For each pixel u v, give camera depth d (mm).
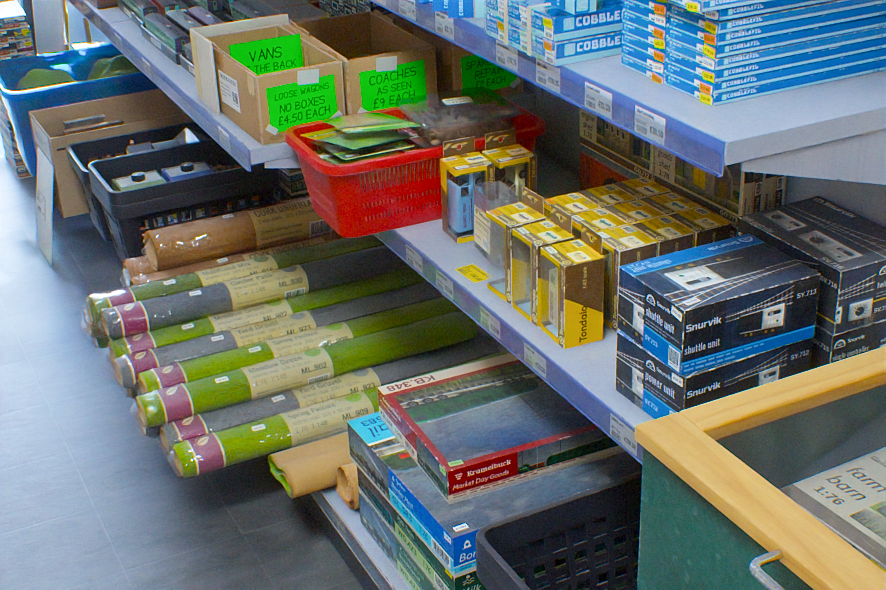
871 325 1658
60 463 2705
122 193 3023
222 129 2371
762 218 1744
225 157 3360
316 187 2208
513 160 2114
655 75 1599
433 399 2072
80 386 2987
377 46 2579
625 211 1908
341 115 2318
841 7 1538
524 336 1846
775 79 1536
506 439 1961
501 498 1928
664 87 1580
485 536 1827
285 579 2343
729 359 1581
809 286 1591
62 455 2732
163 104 3798
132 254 3123
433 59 2351
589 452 1993
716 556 1342
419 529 1958
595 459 2006
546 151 2494
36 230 3717
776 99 1525
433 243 2141
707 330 1546
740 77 1514
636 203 1934
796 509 1262
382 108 2344
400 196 2167
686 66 1540
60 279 3502
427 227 2200
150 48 2853
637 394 1658
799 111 1484
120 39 2965
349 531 2242
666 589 1452
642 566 1490
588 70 1652
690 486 1356
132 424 2832
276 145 2273
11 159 4218
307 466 2316
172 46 2750
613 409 1664
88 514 2541
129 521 2516
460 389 2097
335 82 2289
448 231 2161
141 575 2367
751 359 1598
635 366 1646
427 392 2092
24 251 3676
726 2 1457
